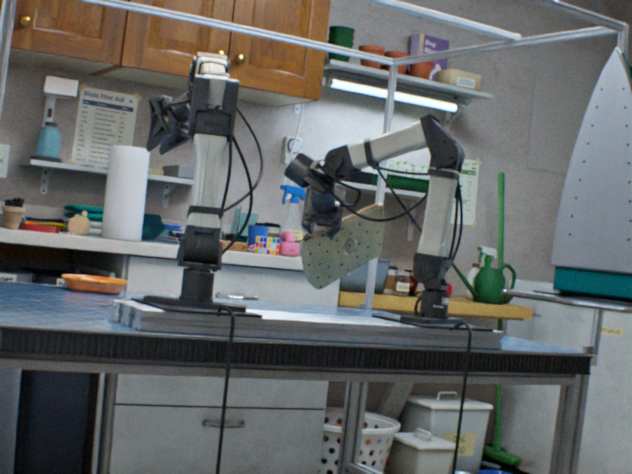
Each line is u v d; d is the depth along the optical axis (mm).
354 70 3795
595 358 2427
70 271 3524
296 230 3593
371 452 3790
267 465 3278
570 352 2395
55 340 1730
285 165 3937
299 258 3262
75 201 3554
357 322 2115
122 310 1933
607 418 3891
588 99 4685
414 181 3929
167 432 3105
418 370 2119
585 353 2409
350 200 4092
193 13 3383
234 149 3836
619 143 1120
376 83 3909
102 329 1803
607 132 1133
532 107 4520
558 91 4591
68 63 3317
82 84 3536
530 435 4274
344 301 3641
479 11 4348
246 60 3487
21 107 3438
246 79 3492
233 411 3209
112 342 1780
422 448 3779
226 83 2058
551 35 2642
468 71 4337
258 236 3298
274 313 2130
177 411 3117
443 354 2154
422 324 2165
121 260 3043
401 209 4212
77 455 3050
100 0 2780
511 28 4439
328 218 2440
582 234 1148
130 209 2995
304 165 2371
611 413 3875
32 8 3119
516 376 2318
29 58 3277
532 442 4258
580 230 1151
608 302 1119
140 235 3041
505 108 4445
